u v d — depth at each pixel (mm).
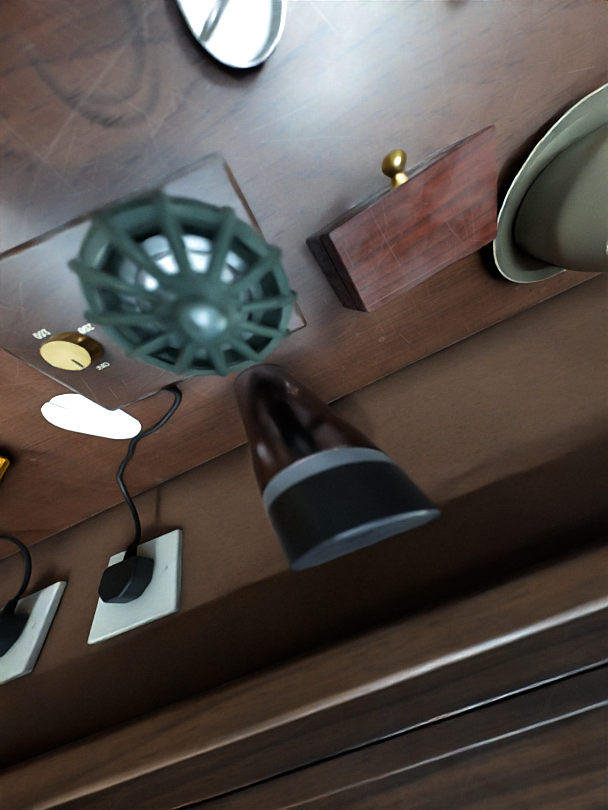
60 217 150
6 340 158
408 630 124
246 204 144
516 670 141
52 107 124
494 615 116
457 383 271
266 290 131
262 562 213
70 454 271
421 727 141
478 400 244
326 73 139
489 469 194
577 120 176
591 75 169
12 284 140
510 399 231
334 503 100
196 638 191
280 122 147
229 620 191
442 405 257
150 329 130
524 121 176
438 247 183
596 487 160
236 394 236
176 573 234
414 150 172
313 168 164
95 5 110
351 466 113
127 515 337
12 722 201
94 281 86
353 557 188
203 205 100
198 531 267
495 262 229
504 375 253
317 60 135
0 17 106
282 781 146
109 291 113
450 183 157
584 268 201
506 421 217
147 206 81
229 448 332
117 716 175
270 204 171
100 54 118
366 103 151
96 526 348
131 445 276
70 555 324
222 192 137
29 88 119
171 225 80
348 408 313
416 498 104
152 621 215
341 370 290
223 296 91
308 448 127
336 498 101
